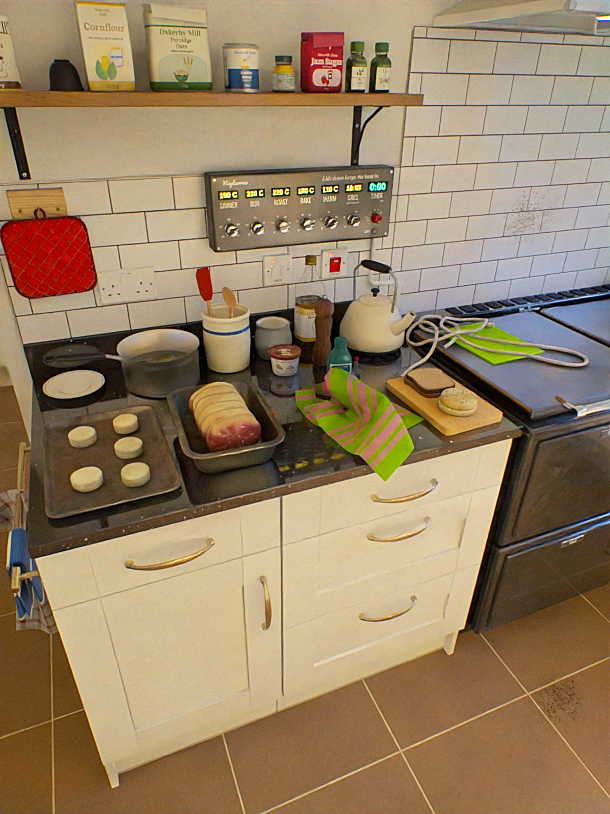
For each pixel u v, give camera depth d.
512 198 1.762
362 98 1.257
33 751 1.512
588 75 1.652
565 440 1.372
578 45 1.594
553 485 1.450
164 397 1.384
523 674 1.725
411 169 1.582
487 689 1.681
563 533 1.608
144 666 1.235
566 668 1.744
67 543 0.962
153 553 1.075
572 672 1.733
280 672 1.434
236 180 1.352
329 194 1.460
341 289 1.686
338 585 1.359
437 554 1.452
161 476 1.106
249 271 1.546
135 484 1.069
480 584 1.641
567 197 1.844
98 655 1.153
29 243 1.274
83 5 1.043
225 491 1.070
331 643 1.471
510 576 1.596
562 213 1.869
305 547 1.235
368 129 1.488
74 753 1.508
